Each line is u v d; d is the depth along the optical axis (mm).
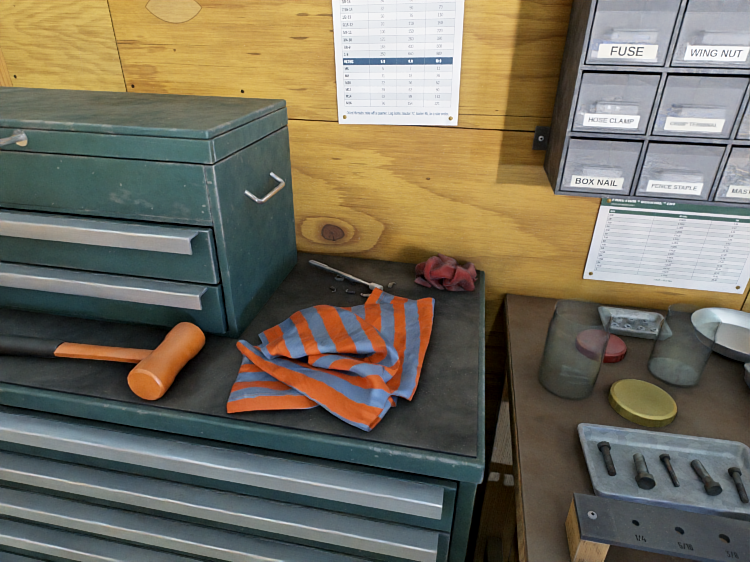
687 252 892
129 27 903
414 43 820
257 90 911
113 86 961
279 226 876
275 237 863
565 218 909
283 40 861
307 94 896
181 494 669
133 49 920
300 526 631
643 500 549
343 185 963
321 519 638
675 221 871
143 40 909
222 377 677
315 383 628
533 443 645
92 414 644
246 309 774
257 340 755
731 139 657
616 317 902
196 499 662
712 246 878
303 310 787
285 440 595
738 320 882
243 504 657
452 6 784
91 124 634
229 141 663
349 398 613
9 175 696
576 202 892
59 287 729
